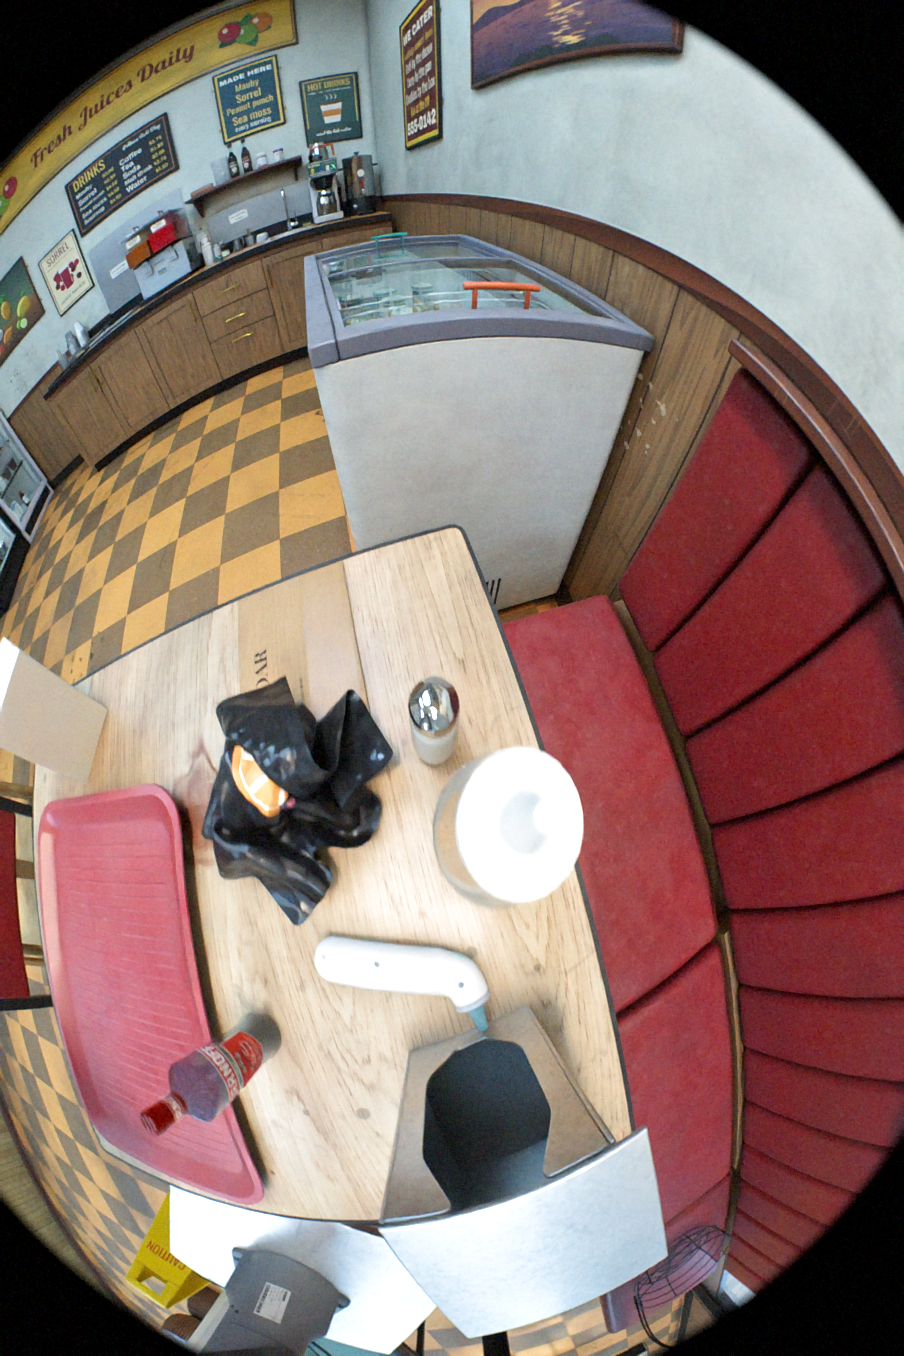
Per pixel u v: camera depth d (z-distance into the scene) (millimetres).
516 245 643
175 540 1424
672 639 545
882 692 155
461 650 321
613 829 525
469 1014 204
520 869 102
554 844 104
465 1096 183
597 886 495
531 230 554
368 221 1283
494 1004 218
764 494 286
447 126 483
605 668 625
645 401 529
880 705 158
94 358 1157
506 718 298
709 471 367
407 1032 212
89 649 1236
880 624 150
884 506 133
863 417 118
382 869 259
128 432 1769
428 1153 127
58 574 1482
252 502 1463
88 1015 177
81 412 1377
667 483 559
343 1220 124
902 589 106
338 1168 155
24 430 1322
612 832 524
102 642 1244
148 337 1315
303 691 307
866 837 168
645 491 632
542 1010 213
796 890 281
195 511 1486
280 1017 213
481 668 314
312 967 231
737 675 404
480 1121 173
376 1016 217
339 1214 128
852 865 184
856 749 197
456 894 251
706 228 186
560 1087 112
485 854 104
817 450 175
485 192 600
